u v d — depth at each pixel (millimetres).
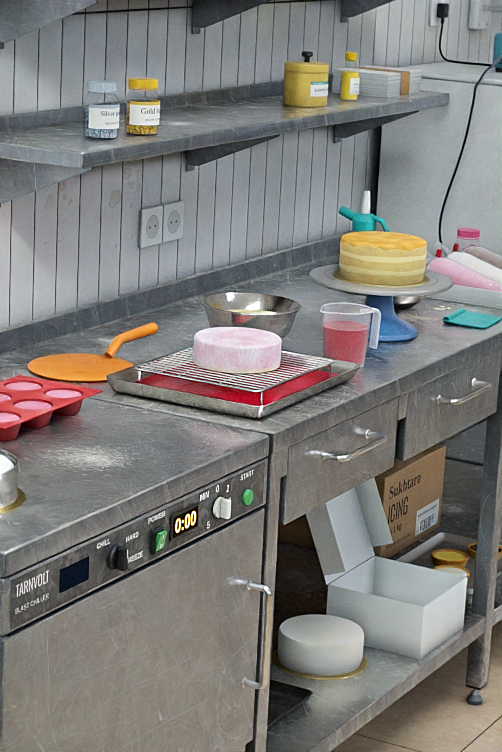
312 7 4651
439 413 3945
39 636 2761
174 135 3710
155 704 3091
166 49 4112
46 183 3579
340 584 4256
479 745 4238
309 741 3702
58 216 3862
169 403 3449
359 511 4385
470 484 5376
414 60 5205
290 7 4556
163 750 3139
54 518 2801
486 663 4435
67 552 2790
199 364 3538
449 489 5321
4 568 2657
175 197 4242
